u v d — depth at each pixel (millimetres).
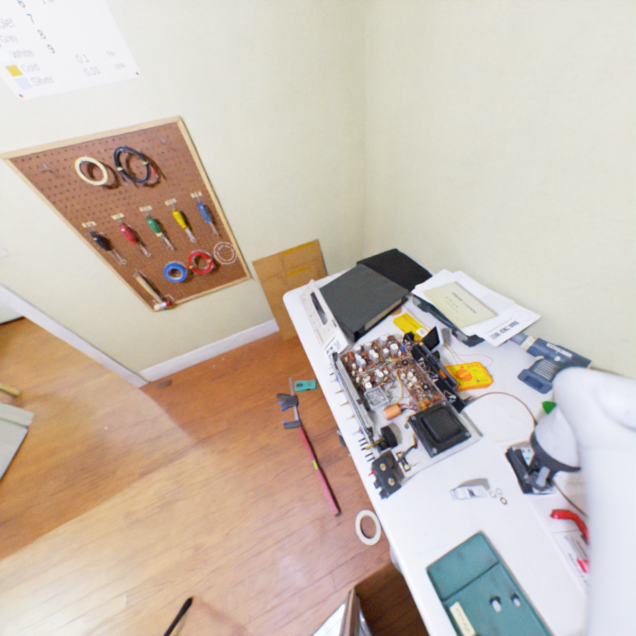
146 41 797
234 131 1040
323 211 1452
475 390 690
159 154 979
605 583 183
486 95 667
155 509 1196
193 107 942
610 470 230
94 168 931
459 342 815
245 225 1323
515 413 631
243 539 1061
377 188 1324
